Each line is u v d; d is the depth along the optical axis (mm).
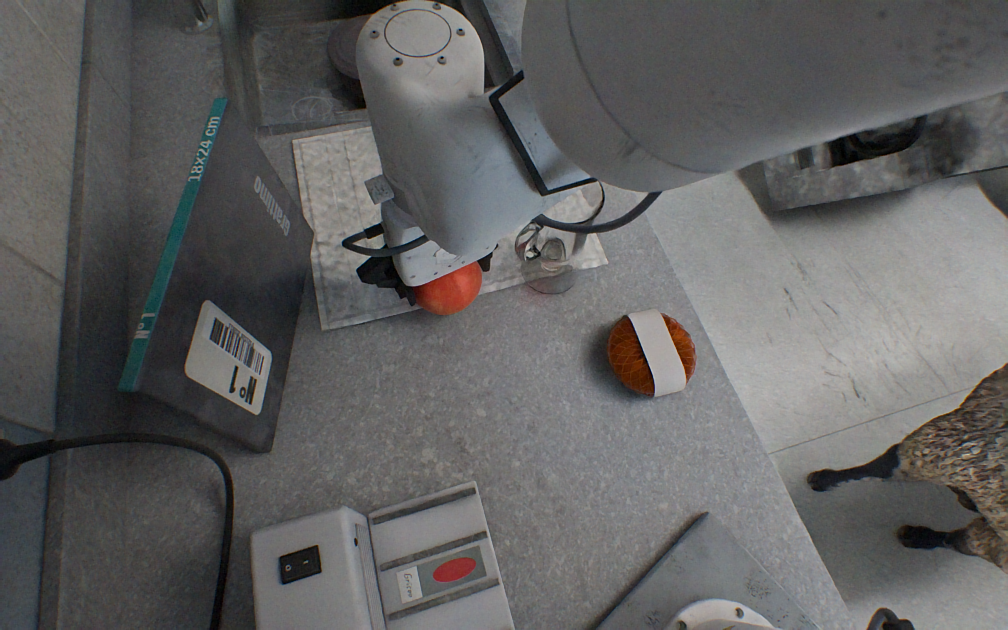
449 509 486
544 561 498
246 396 478
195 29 792
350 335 591
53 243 506
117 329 558
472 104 277
